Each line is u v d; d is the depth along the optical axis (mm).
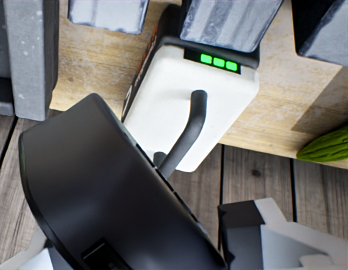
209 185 554
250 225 110
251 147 541
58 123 141
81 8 331
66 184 110
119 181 107
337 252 91
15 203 528
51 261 125
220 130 409
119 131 116
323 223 535
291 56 420
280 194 553
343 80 430
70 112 144
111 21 335
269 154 584
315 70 428
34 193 112
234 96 370
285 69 434
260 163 576
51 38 413
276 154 543
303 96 457
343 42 309
